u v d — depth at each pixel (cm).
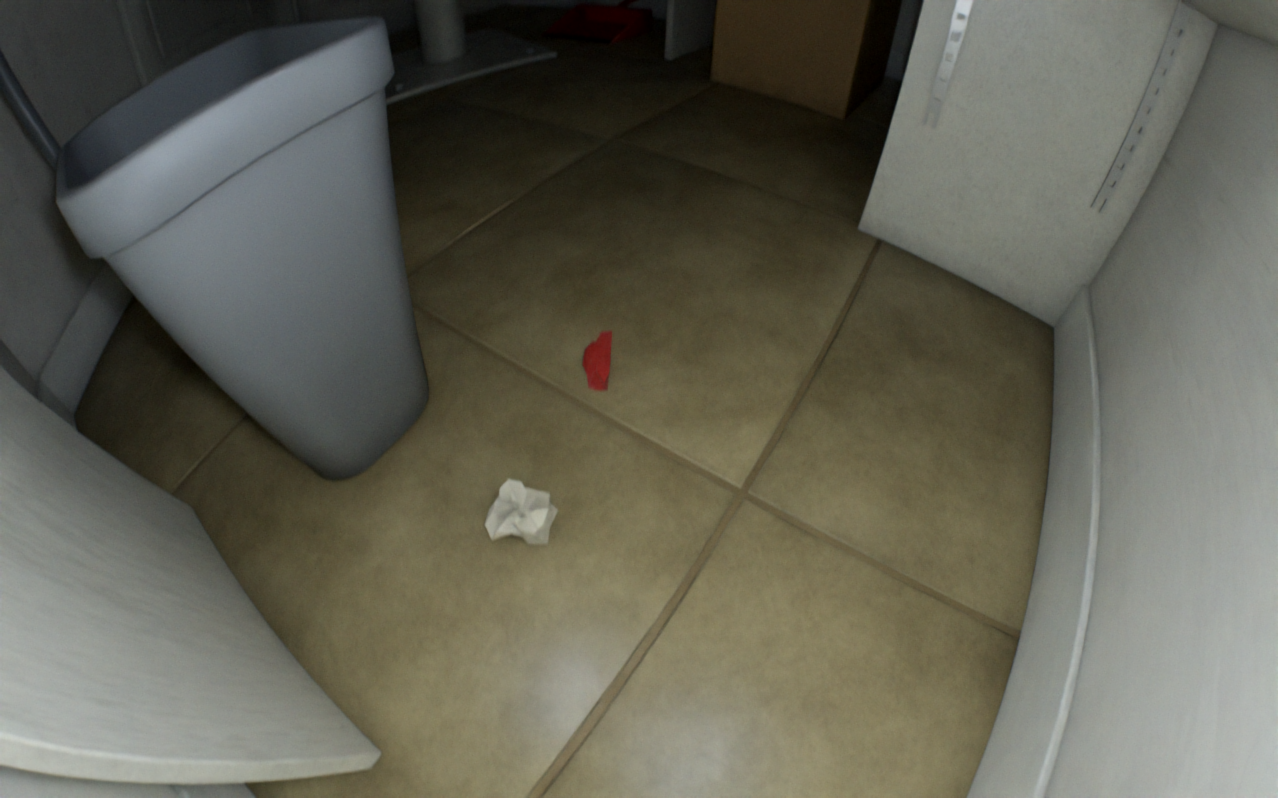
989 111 45.9
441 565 36.8
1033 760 21.7
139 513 25.6
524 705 30.8
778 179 74.3
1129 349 35.9
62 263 39.5
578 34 125.9
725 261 60.7
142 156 13.5
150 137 27.4
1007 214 52.6
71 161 18.8
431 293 55.7
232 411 44.3
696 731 30.2
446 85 100.9
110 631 13.6
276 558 35.4
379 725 28.5
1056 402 48.0
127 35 43.1
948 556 38.3
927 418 47.3
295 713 23.1
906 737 29.2
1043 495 41.8
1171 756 11.9
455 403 46.4
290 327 27.0
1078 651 24.8
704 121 87.0
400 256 34.1
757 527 40.1
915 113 51.6
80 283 43.8
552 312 54.2
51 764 5.3
